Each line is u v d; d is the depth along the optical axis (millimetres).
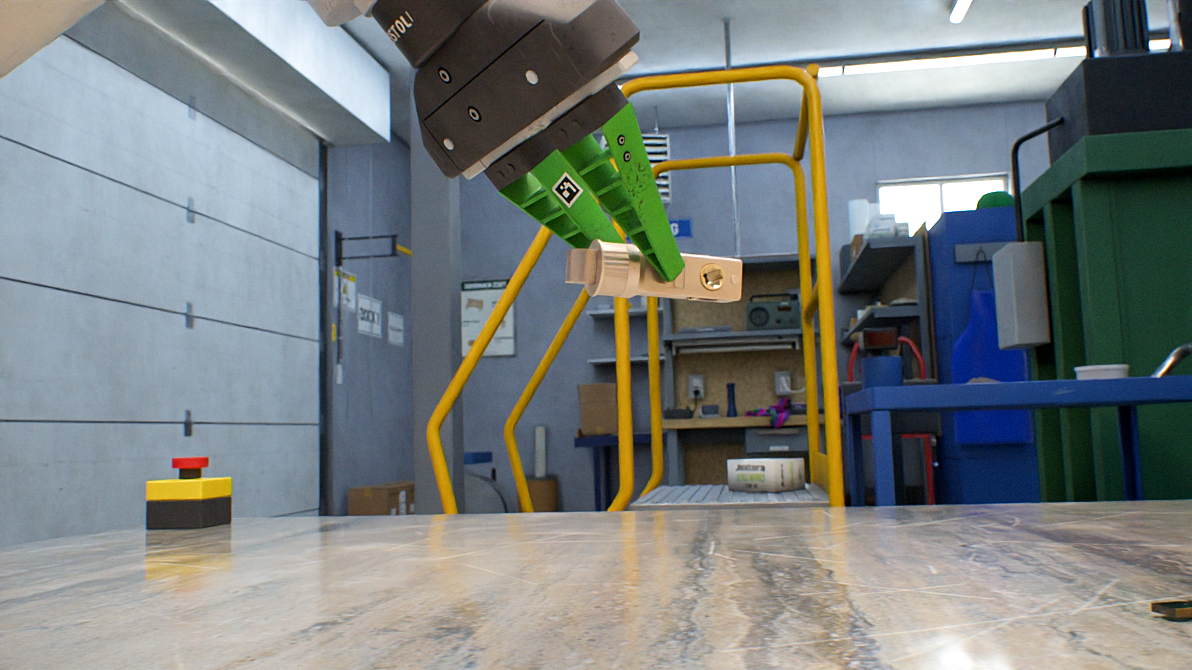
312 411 5422
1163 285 2309
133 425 3846
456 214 2500
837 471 1662
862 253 5319
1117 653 383
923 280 4959
